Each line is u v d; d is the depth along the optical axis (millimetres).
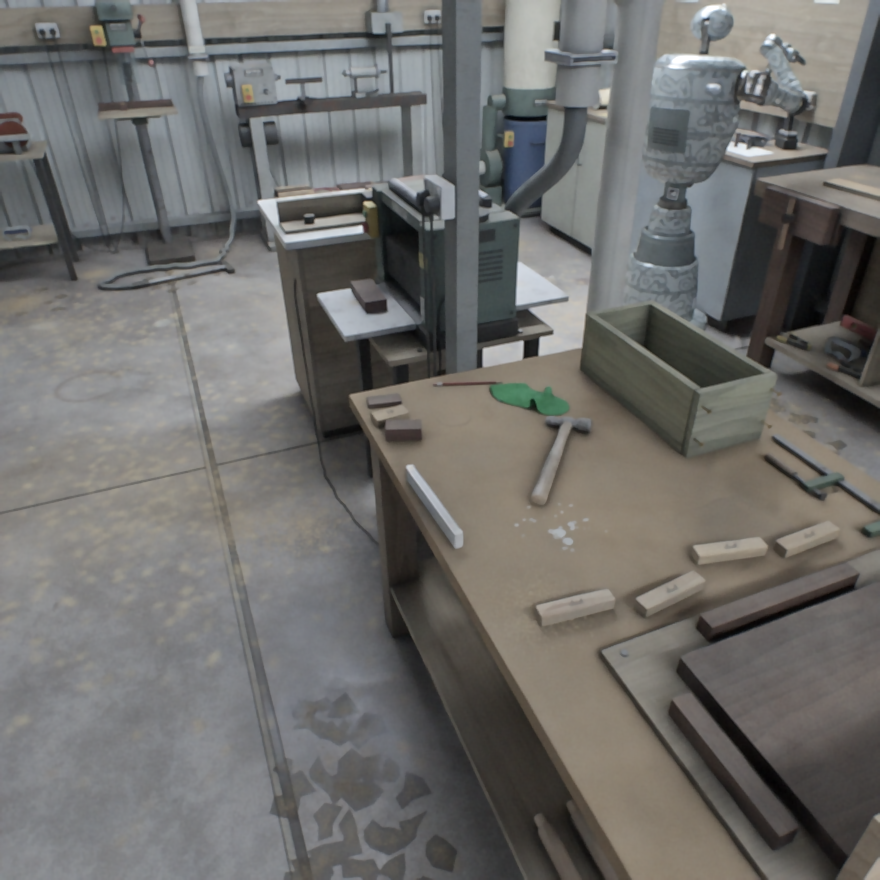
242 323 4019
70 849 1622
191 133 4951
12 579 2345
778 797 881
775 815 829
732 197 3504
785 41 3602
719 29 2789
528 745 1590
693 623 1114
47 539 2508
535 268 4702
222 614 2209
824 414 3149
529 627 1126
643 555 1261
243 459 2915
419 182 2274
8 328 3995
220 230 5358
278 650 2090
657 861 831
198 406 3275
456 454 1527
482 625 1134
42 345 3809
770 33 3675
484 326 2090
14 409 3255
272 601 2252
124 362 3634
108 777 1766
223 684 1992
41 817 1684
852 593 1119
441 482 1445
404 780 1752
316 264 2578
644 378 1581
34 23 4259
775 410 3181
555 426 1616
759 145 3556
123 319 4082
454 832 1646
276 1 4669
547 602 1170
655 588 1194
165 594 2282
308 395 3047
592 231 4712
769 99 2804
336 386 2872
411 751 1817
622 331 1808
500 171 5472
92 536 2519
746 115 4039
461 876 1566
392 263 2274
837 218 2807
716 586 1196
